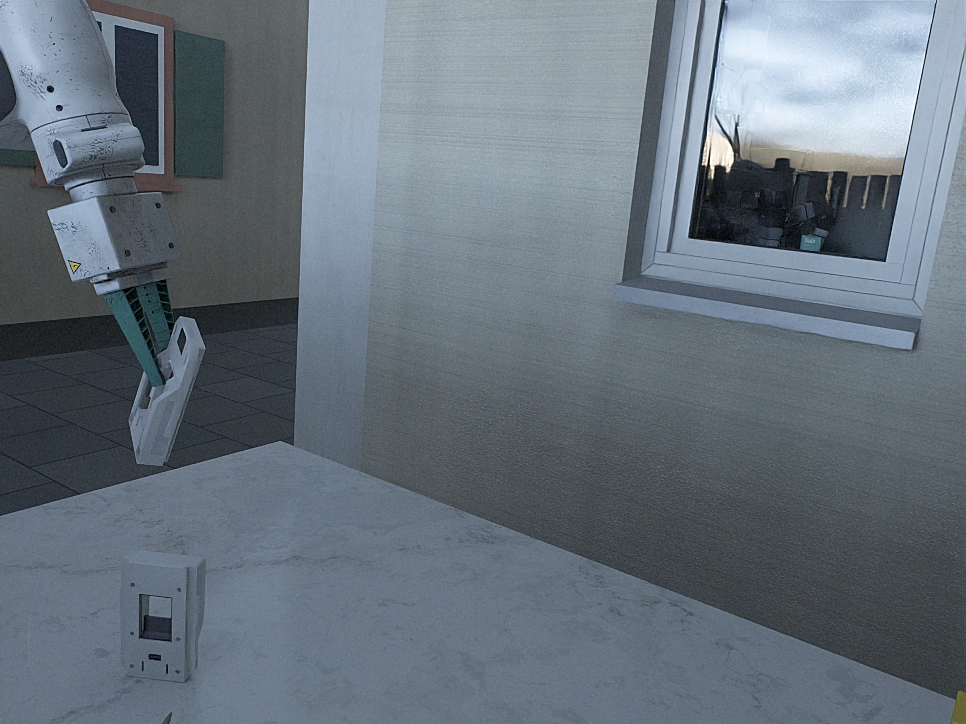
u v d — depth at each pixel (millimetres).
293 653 907
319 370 2530
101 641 897
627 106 1837
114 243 725
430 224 2203
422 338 2274
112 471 3262
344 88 2312
